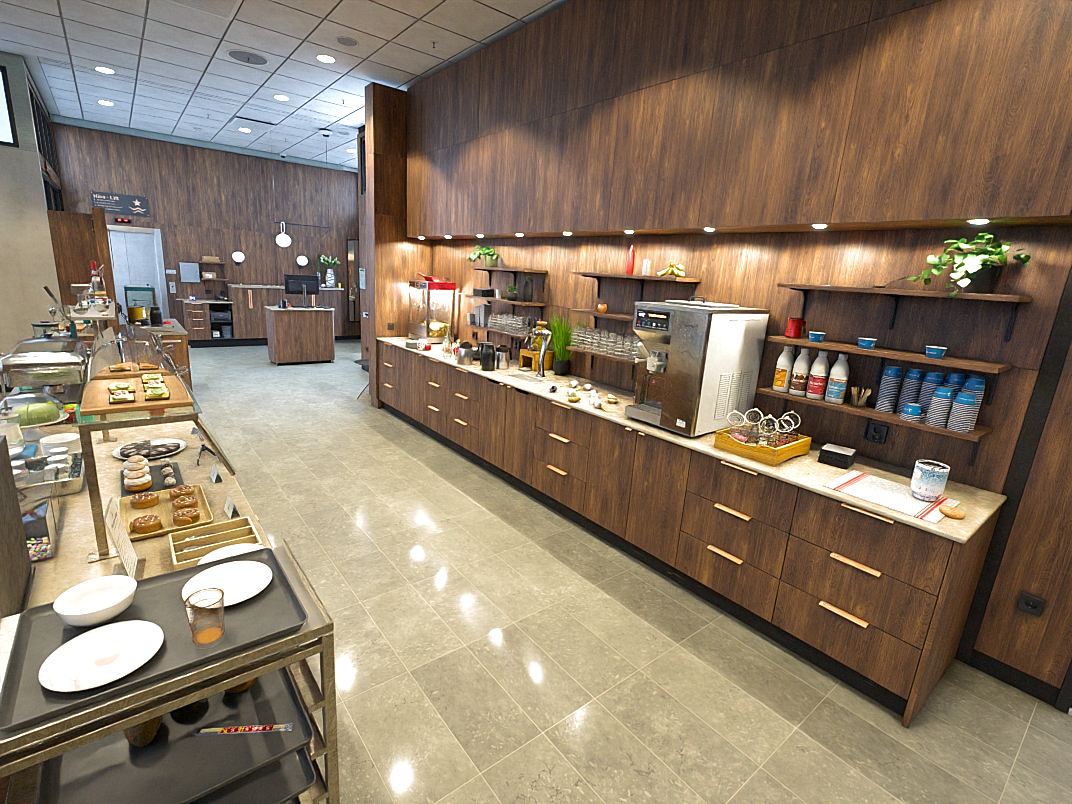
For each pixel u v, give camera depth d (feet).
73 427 8.648
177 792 3.357
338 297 37.186
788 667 8.275
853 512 7.494
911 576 7.003
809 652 8.416
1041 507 7.673
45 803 3.232
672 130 10.586
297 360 29.208
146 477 6.502
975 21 6.828
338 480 14.272
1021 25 6.497
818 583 7.995
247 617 3.569
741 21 9.249
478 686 7.521
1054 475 7.528
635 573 10.651
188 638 3.342
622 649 8.449
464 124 16.526
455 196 17.395
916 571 6.951
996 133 6.780
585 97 12.358
